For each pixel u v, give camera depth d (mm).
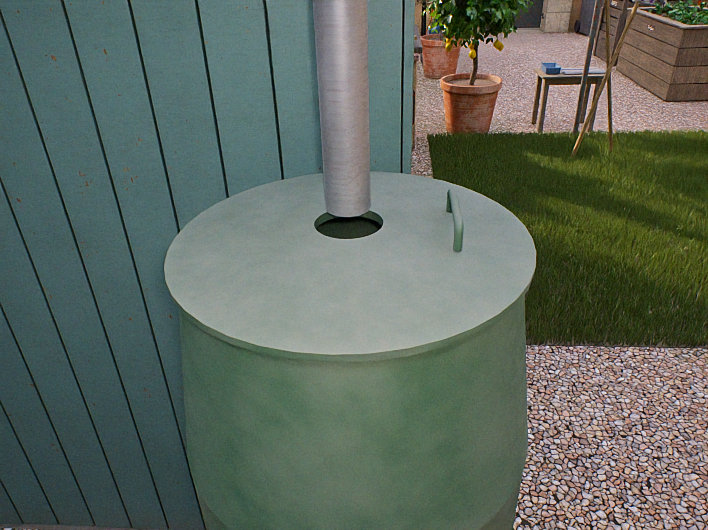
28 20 1008
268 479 709
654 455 1986
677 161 4215
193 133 1095
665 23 5800
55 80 1060
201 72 1034
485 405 709
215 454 760
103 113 1087
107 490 1692
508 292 674
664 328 2593
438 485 710
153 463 1614
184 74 1038
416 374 633
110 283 1295
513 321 718
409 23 969
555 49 8391
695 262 3024
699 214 3485
